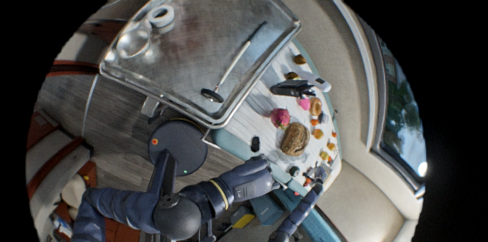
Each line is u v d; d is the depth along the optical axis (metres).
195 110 0.214
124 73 0.127
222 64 0.196
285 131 0.485
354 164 0.828
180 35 0.133
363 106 0.292
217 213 0.162
